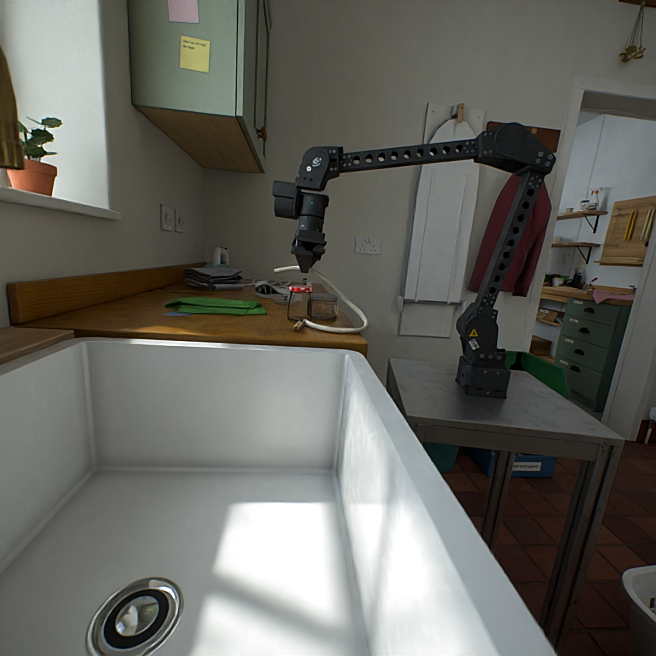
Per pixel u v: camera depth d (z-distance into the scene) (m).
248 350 0.574
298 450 0.620
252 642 0.348
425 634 0.220
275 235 1.775
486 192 1.826
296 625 0.367
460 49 1.665
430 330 1.946
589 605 1.106
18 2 0.757
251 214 1.742
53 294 0.647
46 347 0.501
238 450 0.609
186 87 0.933
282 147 1.686
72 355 0.521
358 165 0.726
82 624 0.352
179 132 1.137
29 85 0.792
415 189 1.790
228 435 0.602
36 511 0.459
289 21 1.576
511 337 2.024
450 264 1.836
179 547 0.450
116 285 0.874
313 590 0.407
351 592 0.408
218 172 1.685
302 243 0.756
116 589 0.390
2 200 0.532
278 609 0.382
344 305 1.889
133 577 0.405
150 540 0.457
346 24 1.598
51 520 0.477
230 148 1.275
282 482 0.592
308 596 0.399
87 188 0.849
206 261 1.772
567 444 0.639
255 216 1.746
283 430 0.609
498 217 1.745
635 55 1.672
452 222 1.788
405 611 0.256
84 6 0.769
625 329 2.539
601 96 1.800
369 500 0.380
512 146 0.676
